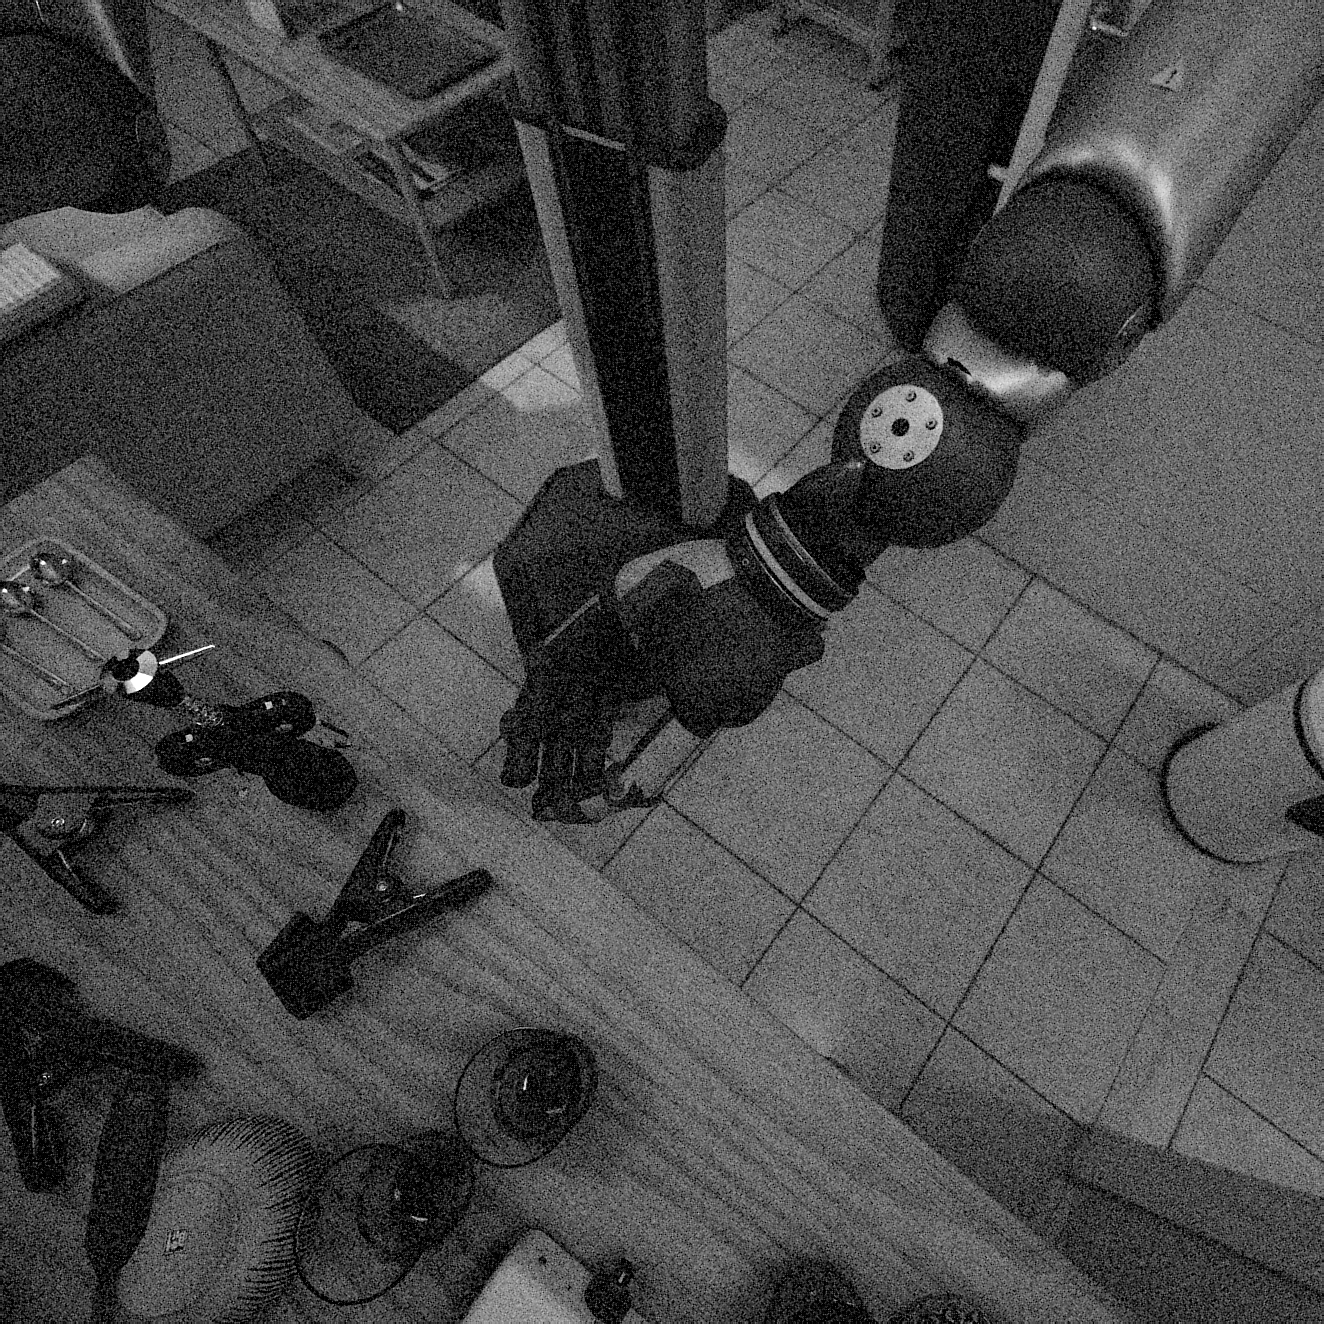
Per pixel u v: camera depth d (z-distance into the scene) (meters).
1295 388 1.087
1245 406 1.150
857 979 1.323
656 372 1.067
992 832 1.457
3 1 0.470
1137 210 0.253
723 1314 0.423
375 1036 0.468
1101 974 1.359
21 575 0.575
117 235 1.361
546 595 1.312
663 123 0.763
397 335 1.878
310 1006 0.454
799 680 1.564
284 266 1.948
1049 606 1.693
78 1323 0.400
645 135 0.779
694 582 0.306
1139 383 1.228
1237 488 1.258
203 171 2.082
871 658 1.599
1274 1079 1.307
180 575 0.592
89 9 0.480
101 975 0.470
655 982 0.494
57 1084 0.411
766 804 1.445
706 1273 0.430
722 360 1.096
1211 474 1.268
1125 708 1.597
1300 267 0.976
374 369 1.825
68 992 0.464
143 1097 0.329
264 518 1.627
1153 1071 1.297
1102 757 1.545
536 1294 0.381
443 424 1.776
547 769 0.371
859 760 1.498
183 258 1.139
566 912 0.508
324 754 0.494
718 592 0.310
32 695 0.534
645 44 0.703
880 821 1.448
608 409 1.179
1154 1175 1.007
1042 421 0.290
